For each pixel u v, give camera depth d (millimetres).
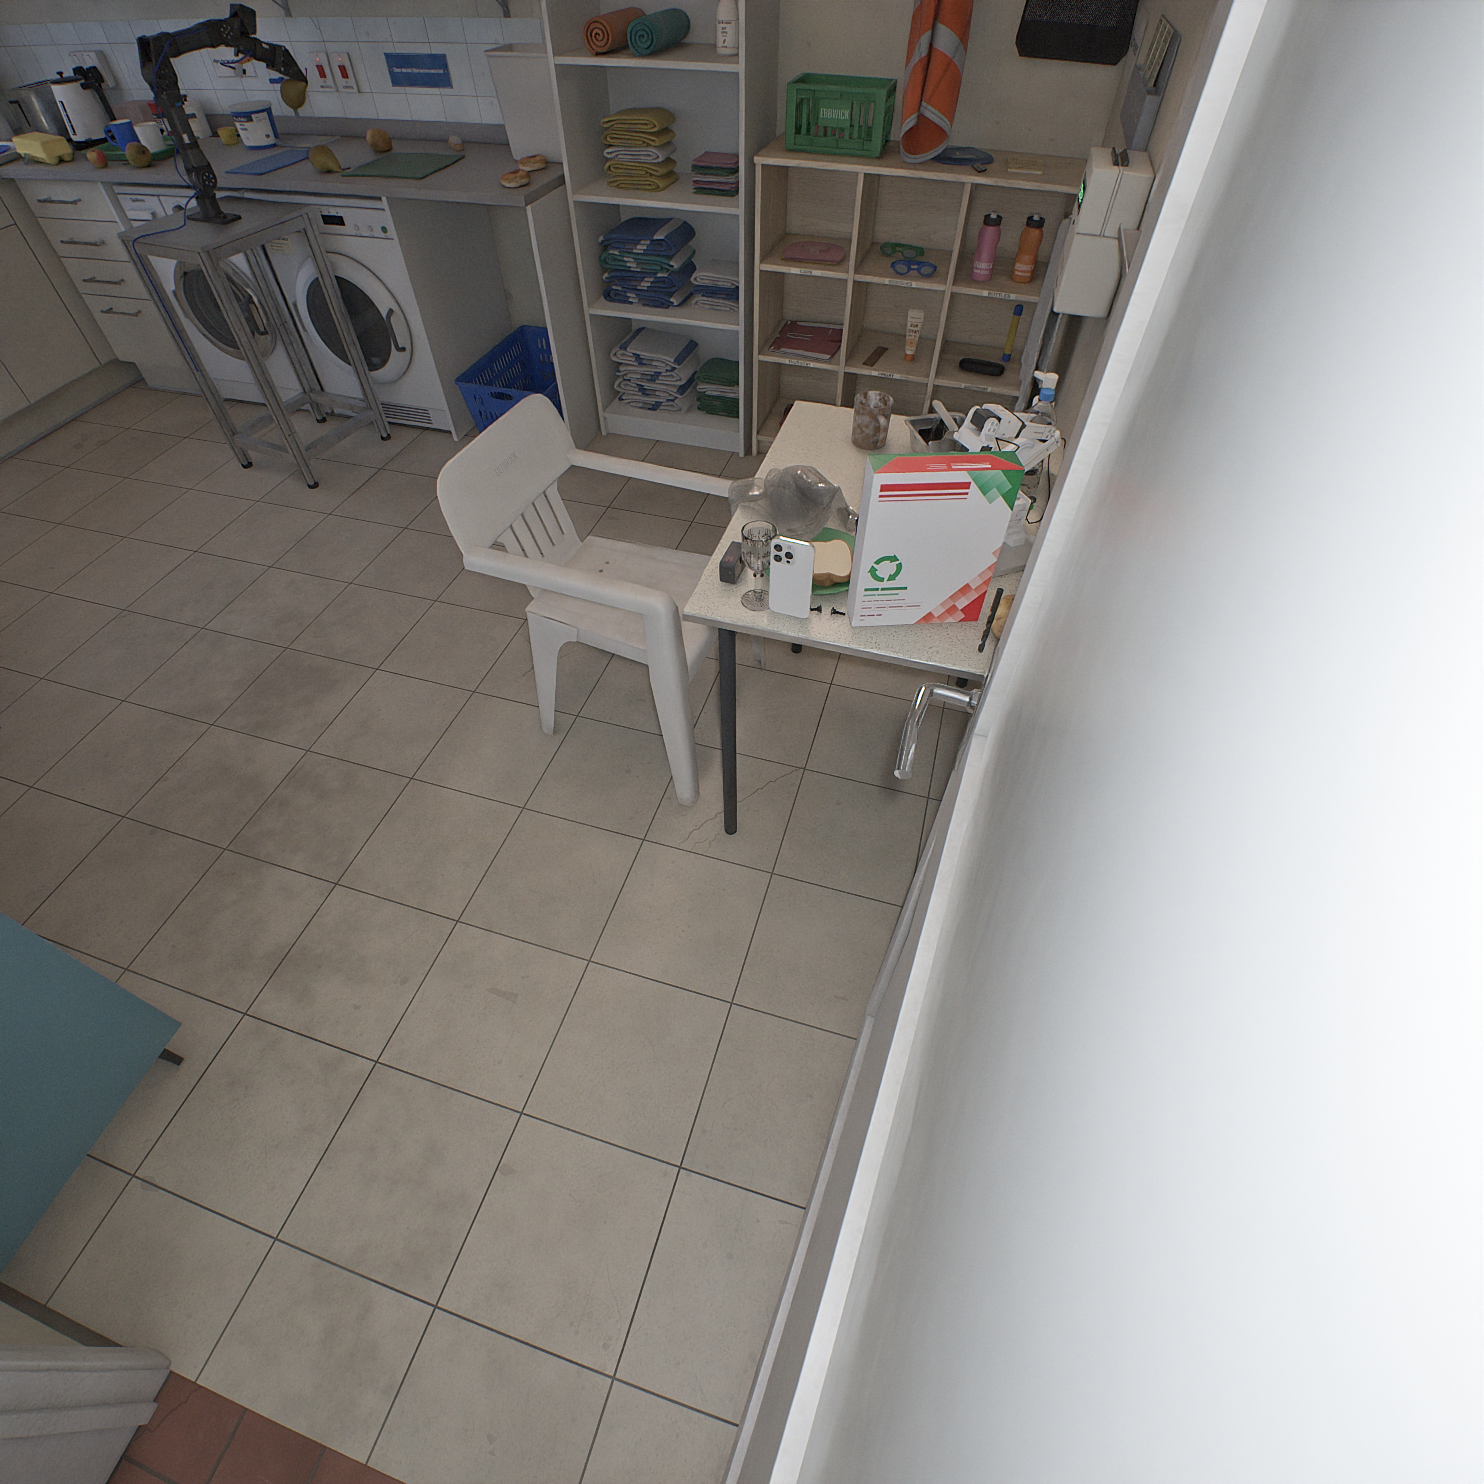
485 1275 1270
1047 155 2283
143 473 2922
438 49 2522
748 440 3003
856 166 2166
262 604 2403
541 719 2026
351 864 1790
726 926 1696
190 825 1856
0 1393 887
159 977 1602
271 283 2784
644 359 2880
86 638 2299
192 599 2420
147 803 1898
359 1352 1197
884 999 1175
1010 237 2481
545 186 2346
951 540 1117
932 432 1555
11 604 2407
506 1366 1190
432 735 2051
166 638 2299
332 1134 1410
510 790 1934
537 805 1905
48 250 2919
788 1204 1345
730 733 1550
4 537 2650
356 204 2465
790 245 2531
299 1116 1429
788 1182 1368
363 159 2570
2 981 1105
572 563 1865
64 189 2685
